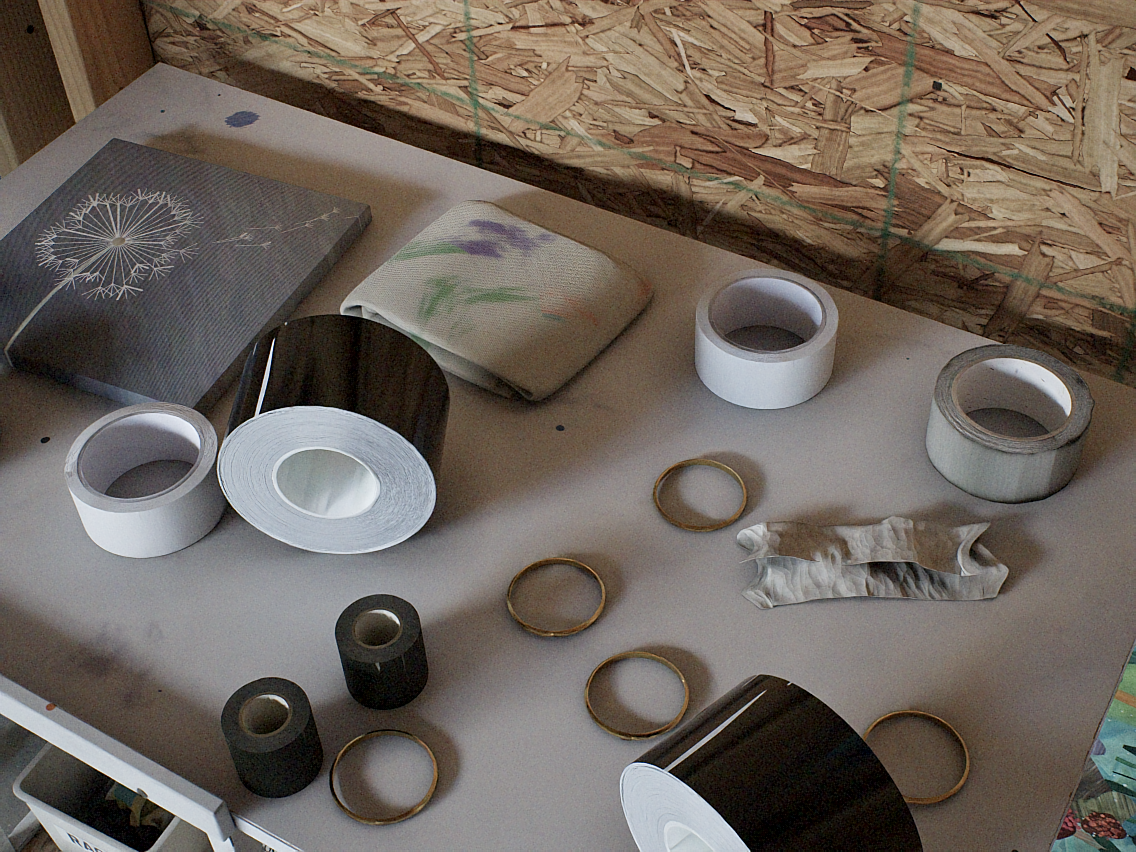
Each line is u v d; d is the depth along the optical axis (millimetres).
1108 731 1345
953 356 1115
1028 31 1017
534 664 937
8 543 1018
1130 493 1018
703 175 1248
